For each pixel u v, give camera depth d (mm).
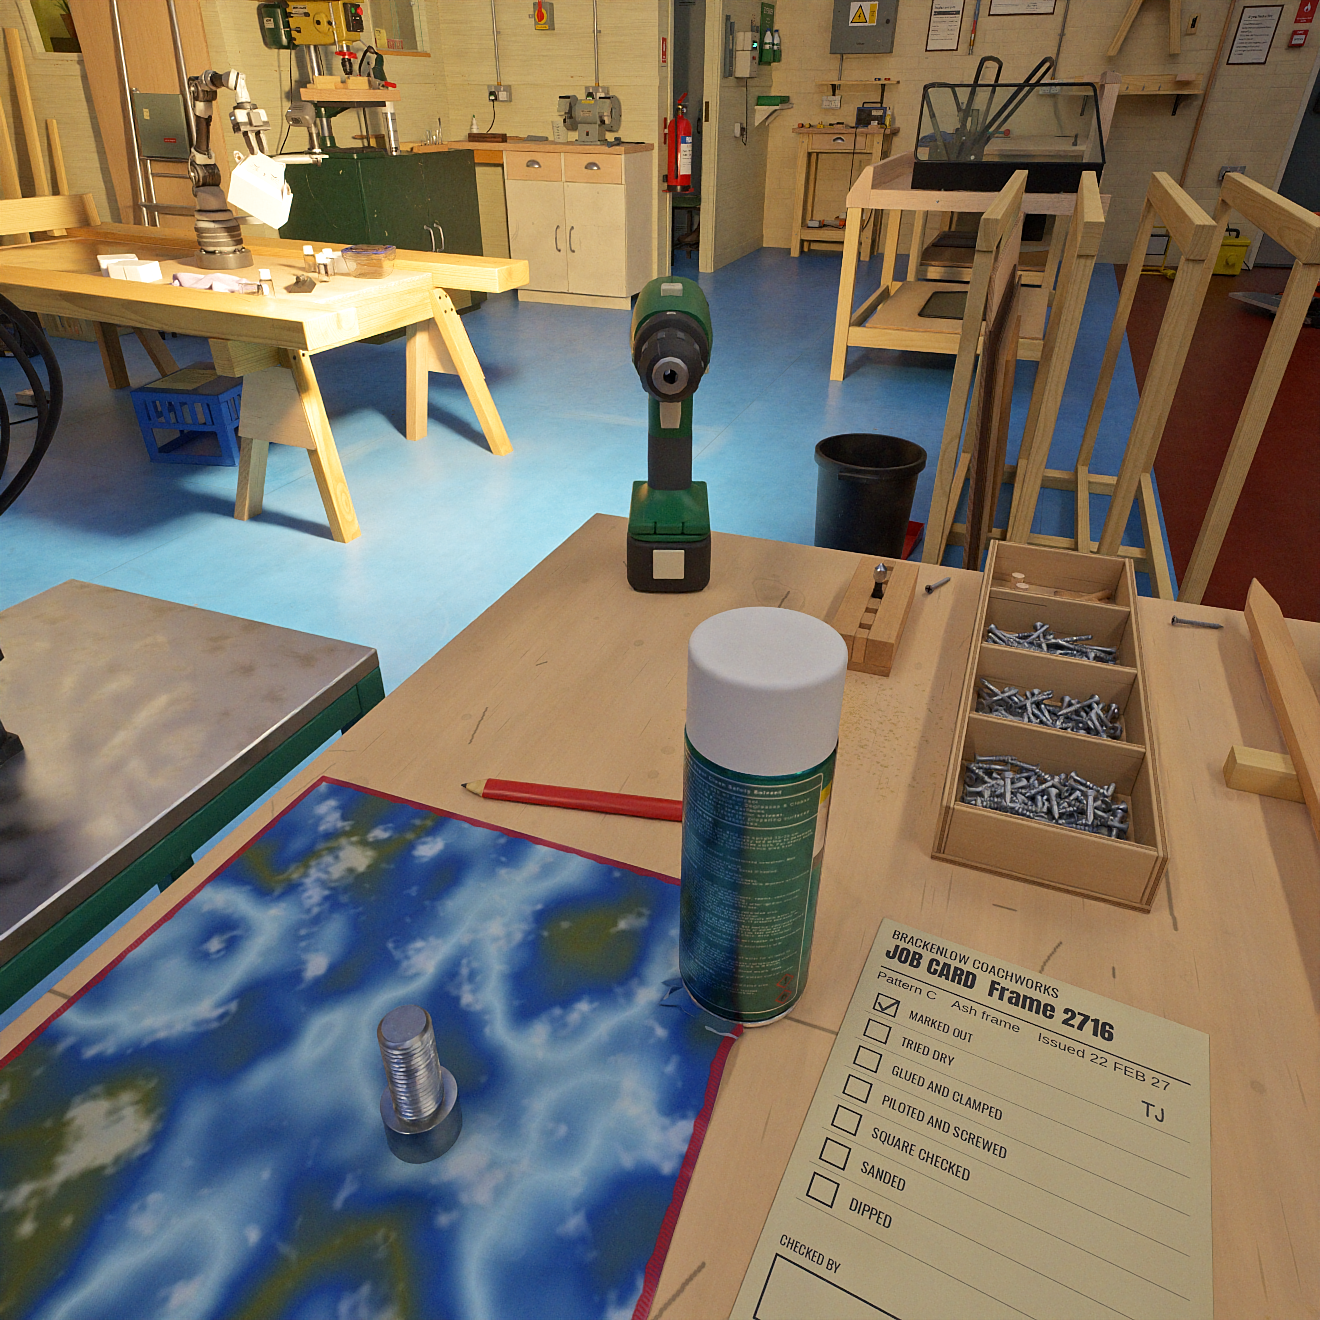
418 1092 354
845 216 7623
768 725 332
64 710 634
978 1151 374
